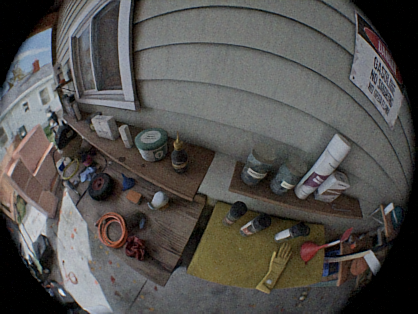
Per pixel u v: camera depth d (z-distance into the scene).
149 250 0.472
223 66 0.258
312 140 0.271
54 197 0.911
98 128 0.415
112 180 0.731
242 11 0.144
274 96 0.253
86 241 0.803
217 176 0.544
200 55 0.258
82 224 0.955
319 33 0.095
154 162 0.377
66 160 0.796
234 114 0.333
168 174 0.348
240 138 0.379
